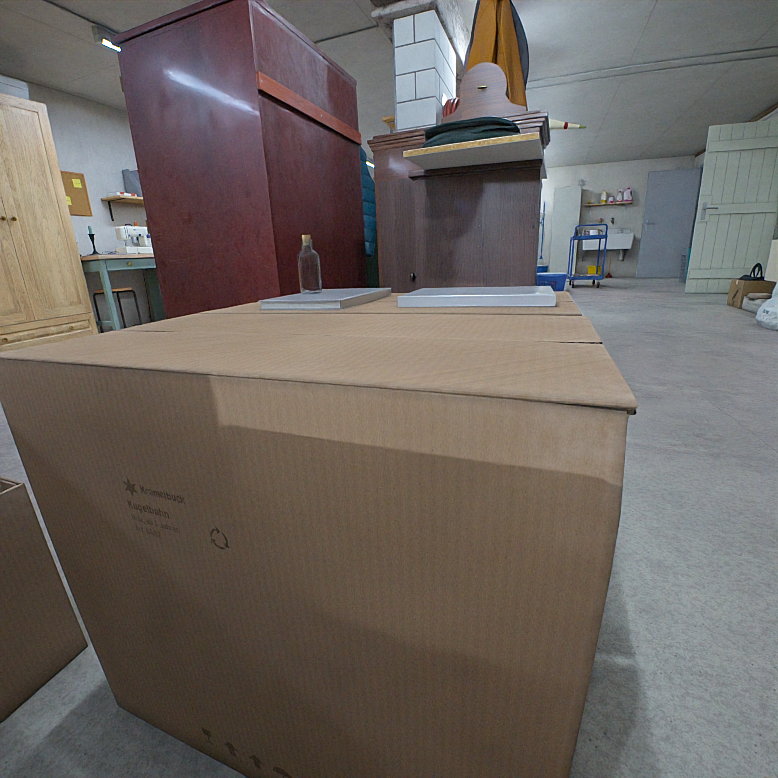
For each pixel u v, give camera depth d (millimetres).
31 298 3084
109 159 4118
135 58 1580
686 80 4044
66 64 3145
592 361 266
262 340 396
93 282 4085
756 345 2424
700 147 6884
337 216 2084
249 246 1659
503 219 1299
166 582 399
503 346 322
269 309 648
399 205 1911
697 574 751
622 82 4101
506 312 497
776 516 893
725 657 589
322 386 255
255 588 345
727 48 3346
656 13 2837
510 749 295
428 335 386
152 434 333
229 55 1440
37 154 3025
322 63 1833
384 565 281
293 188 1705
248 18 1375
